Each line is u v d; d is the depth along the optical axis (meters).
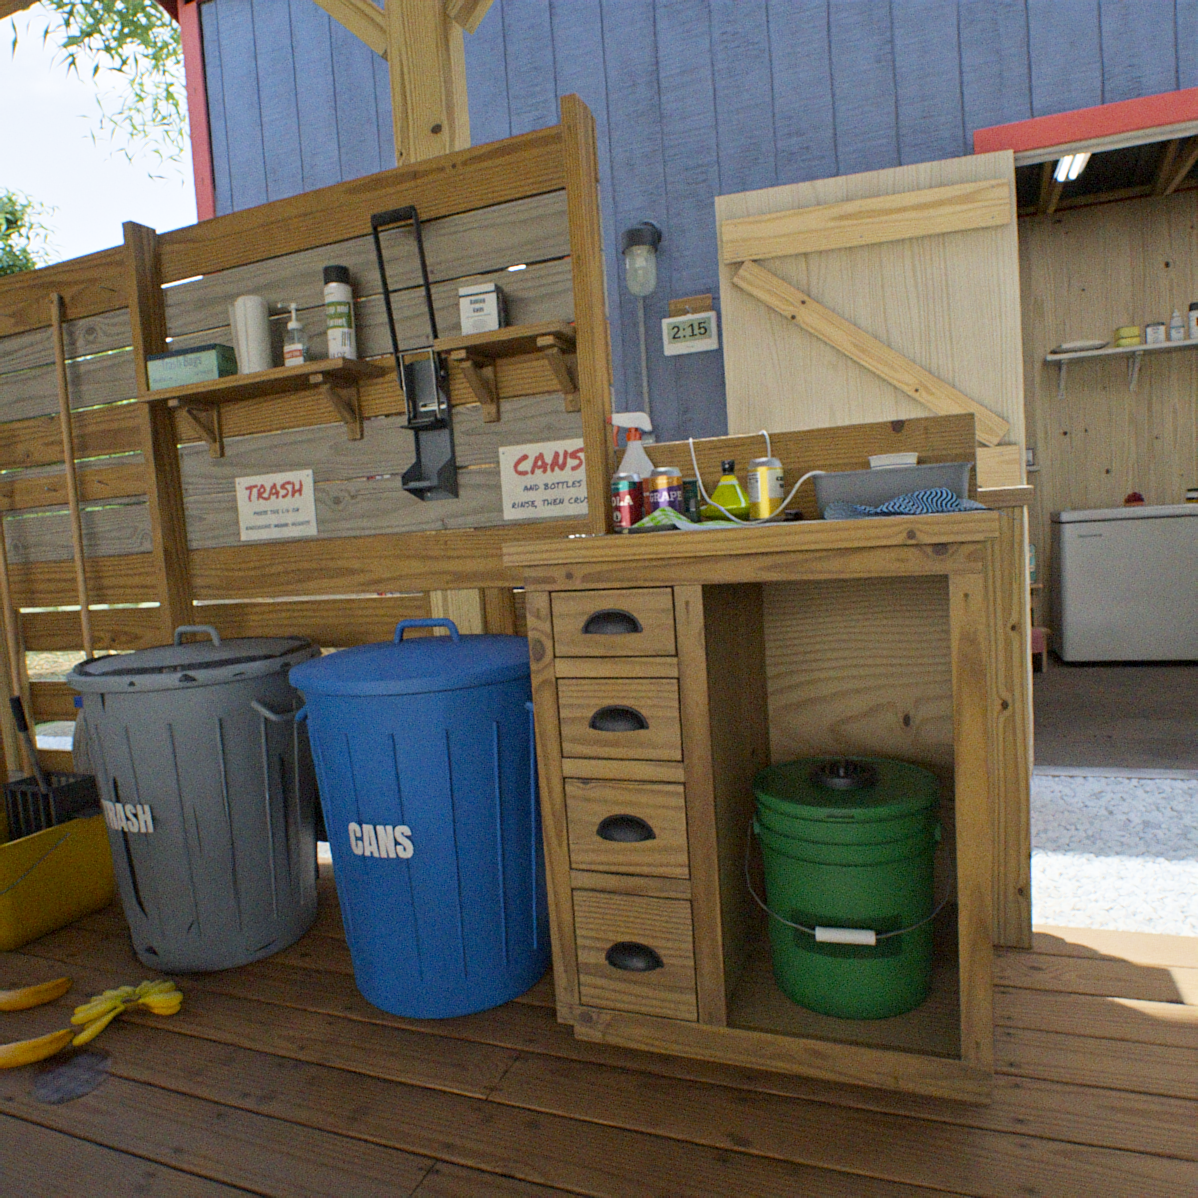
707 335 3.124
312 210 2.177
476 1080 1.471
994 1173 1.174
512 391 2.021
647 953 1.421
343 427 2.207
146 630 2.731
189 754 1.832
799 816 1.381
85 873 2.256
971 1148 1.226
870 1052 1.309
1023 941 1.772
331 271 2.056
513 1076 1.476
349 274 2.087
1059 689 4.178
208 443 2.356
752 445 1.828
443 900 1.621
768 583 1.852
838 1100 1.354
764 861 1.493
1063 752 3.136
